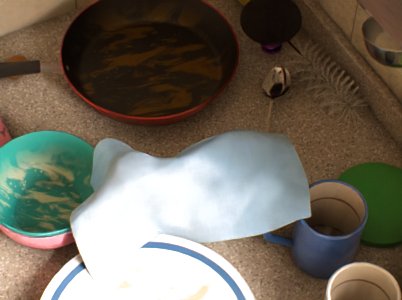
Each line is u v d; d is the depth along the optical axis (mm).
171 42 1418
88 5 1465
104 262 1159
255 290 1182
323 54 1345
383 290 1112
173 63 1393
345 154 1310
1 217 1194
